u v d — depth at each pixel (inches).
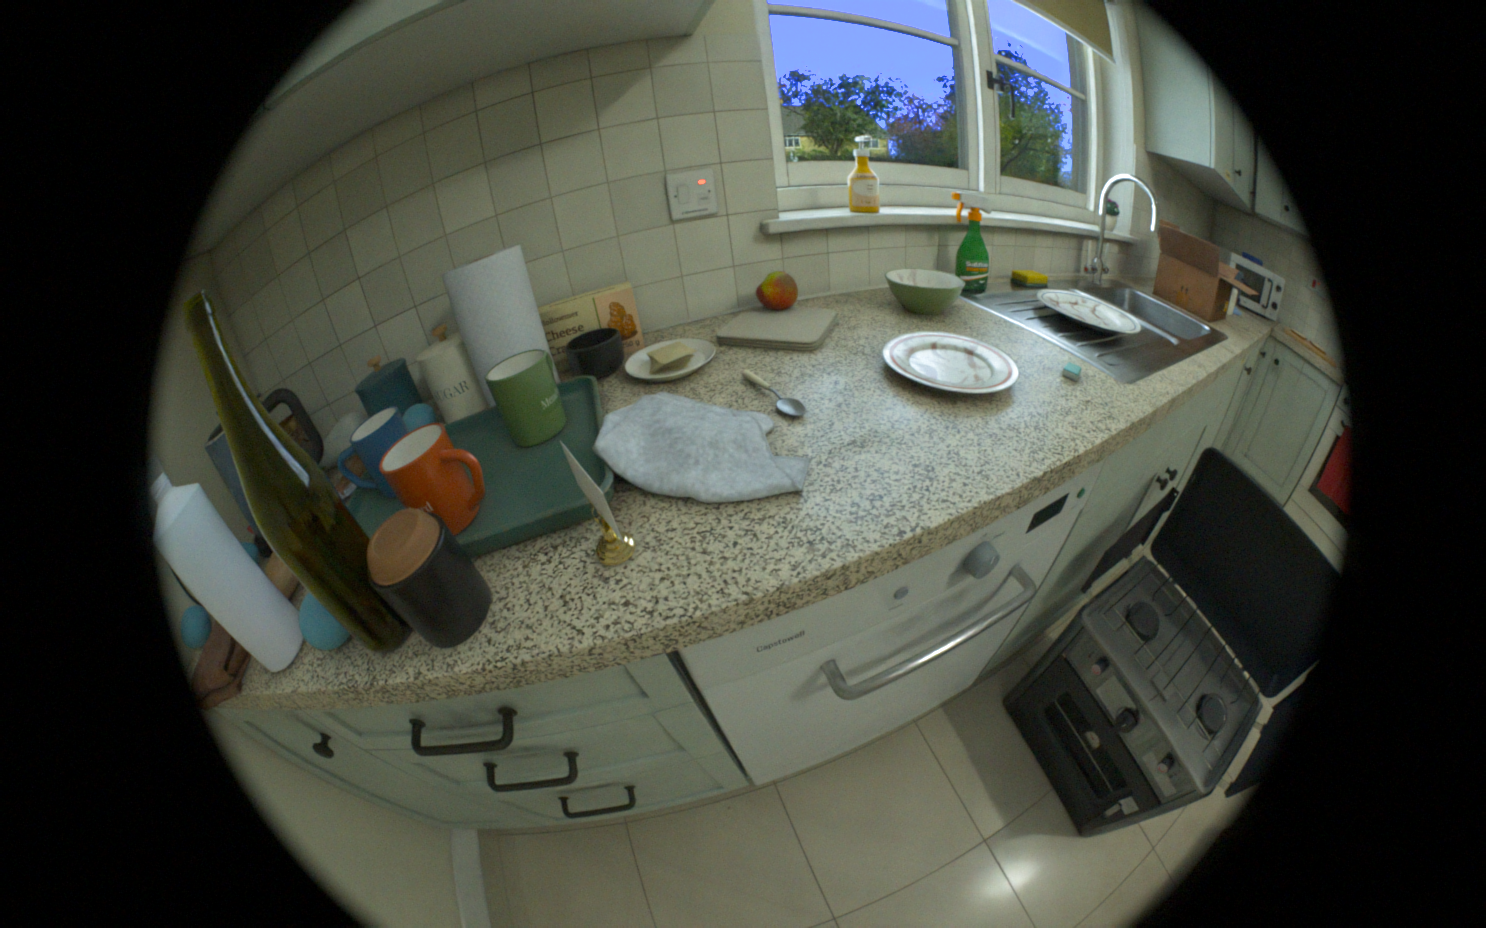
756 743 21.96
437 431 14.02
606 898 23.72
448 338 21.24
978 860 23.23
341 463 14.62
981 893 20.29
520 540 13.75
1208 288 27.55
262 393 18.65
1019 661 39.47
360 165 15.02
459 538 13.94
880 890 23.25
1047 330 25.61
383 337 22.40
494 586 12.38
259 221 12.23
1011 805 26.78
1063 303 29.81
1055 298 29.95
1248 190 27.67
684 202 25.22
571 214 23.54
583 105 19.41
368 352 22.35
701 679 14.59
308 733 10.77
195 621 7.23
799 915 22.35
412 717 12.02
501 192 20.86
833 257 31.31
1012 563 19.47
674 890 24.96
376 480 15.67
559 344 25.16
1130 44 20.81
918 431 16.82
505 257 18.04
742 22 18.66
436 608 9.52
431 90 13.82
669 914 22.81
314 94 6.49
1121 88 27.11
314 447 16.82
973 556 15.82
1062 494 17.12
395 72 9.54
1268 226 30.43
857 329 26.27
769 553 12.73
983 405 17.93
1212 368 19.79
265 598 8.16
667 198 25.09
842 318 28.14
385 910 10.01
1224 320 30.86
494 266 17.68
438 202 19.35
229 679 6.37
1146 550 46.08
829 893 23.86
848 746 30.96
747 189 26.33
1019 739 32.20
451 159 18.08
